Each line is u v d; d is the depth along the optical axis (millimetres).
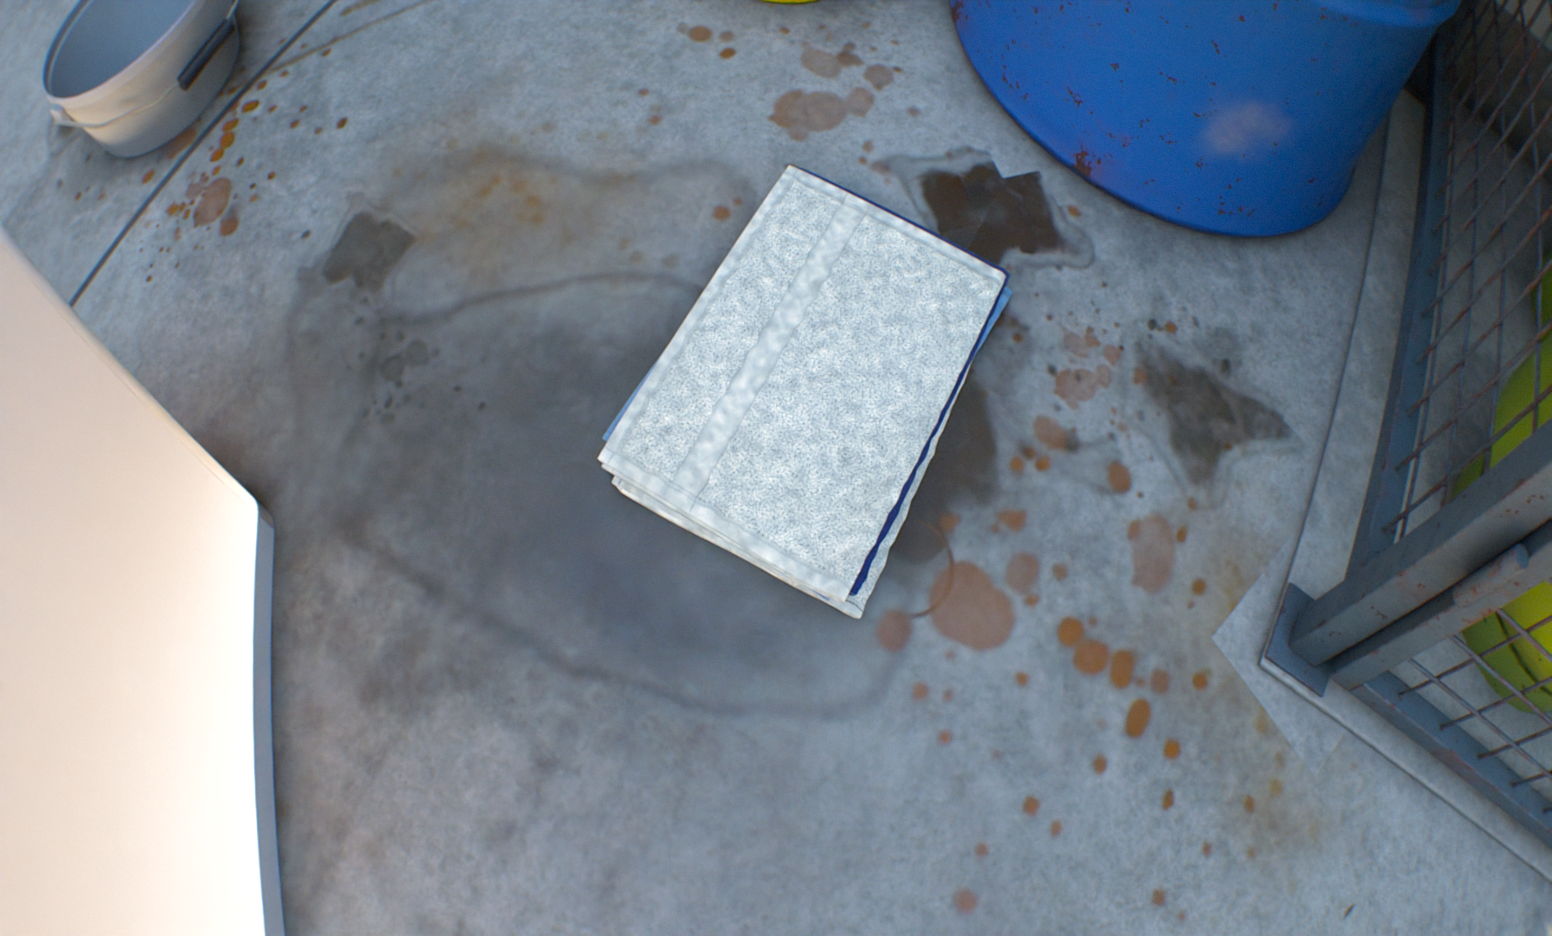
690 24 819
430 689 590
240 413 665
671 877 551
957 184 749
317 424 661
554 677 596
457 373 678
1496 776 511
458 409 667
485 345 687
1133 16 596
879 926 541
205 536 517
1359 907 531
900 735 586
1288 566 630
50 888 290
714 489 615
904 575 626
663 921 540
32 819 291
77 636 359
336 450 654
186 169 766
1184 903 541
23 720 300
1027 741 584
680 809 567
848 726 588
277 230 732
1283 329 708
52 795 311
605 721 586
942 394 641
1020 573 627
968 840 561
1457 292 727
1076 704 593
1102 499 648
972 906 544
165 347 688
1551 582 361
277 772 563
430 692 589
